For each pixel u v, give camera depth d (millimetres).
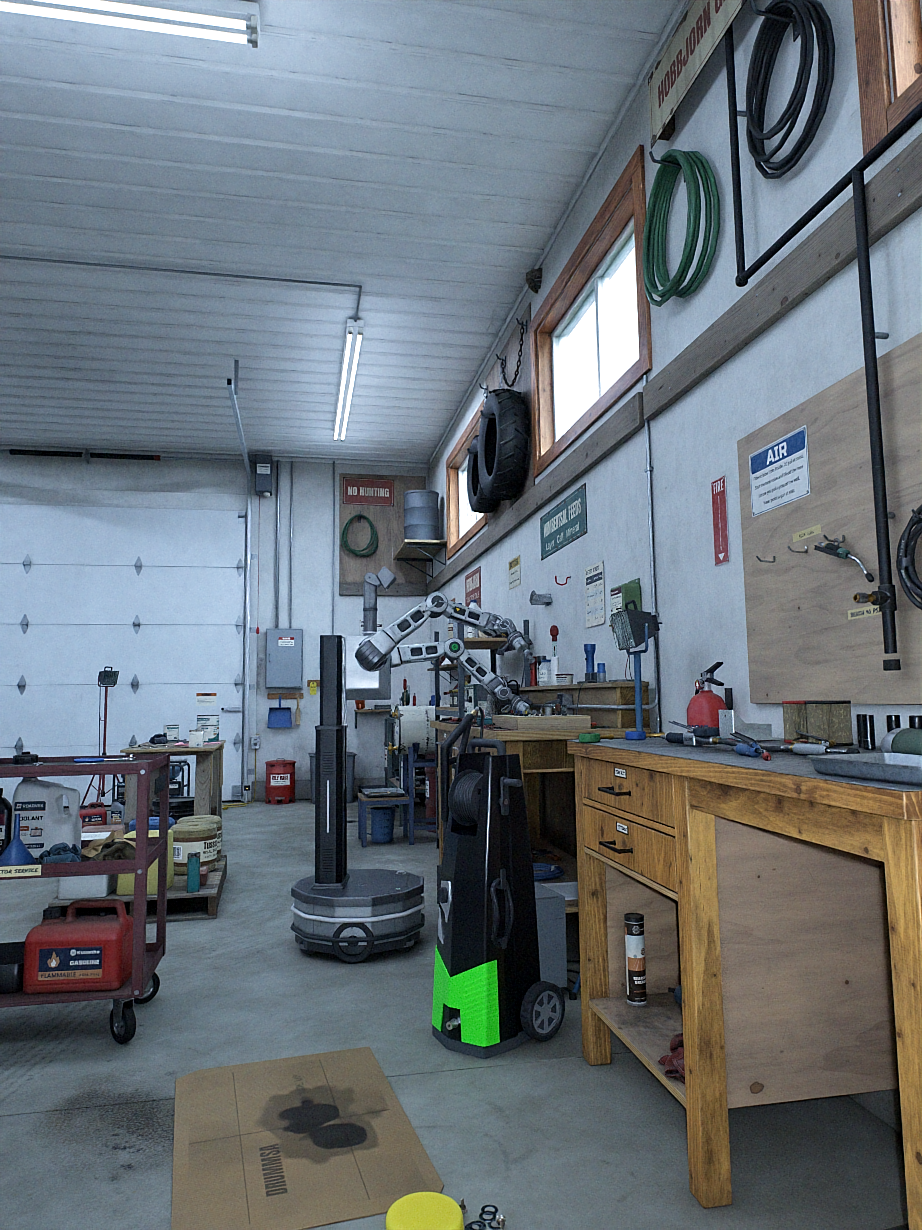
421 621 3406
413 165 4064
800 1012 1780
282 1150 1875
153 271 5031
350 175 4135
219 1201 1687
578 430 4193
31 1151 1892
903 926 1109
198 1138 1931
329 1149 1876
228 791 8356
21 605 8170
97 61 3378
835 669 2169
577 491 4248
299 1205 1670
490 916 2418
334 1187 1730
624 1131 1945
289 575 8768
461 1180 1756
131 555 8422
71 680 8185
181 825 4436
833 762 1270
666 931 2374
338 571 8873
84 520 8371
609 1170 1786
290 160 4014
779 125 2309
